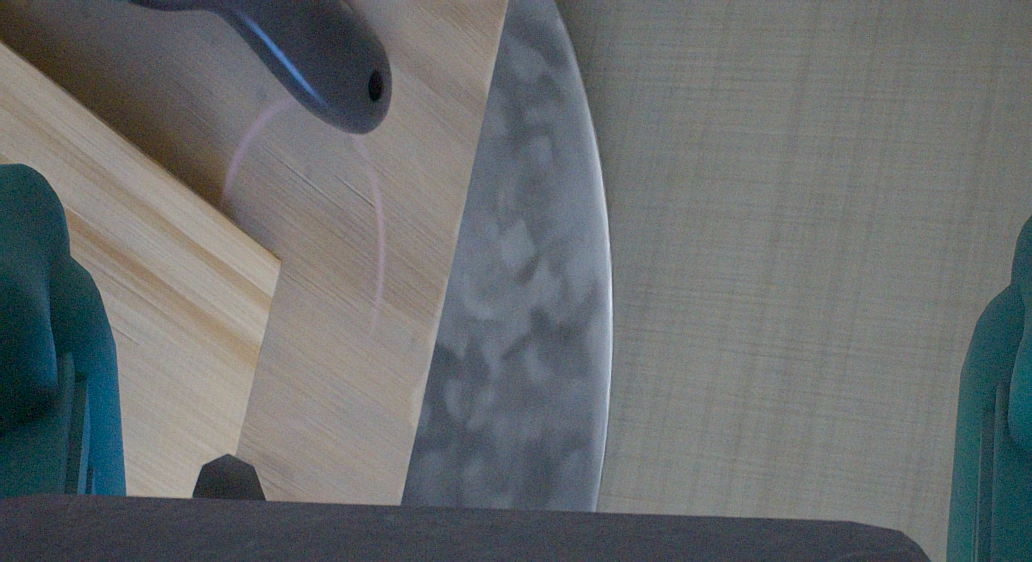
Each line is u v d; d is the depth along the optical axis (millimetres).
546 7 1436
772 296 1575
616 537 79
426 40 911
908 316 1522
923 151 1547
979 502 150
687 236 1620
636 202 1648
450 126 925
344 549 78
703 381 1584
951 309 1508
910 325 1519
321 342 872
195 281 791
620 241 1646
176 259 783
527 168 1505
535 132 1492
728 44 1644
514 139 1502
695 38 1659
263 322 818
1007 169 1514
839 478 1516
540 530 79
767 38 1630
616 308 1634
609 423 1612
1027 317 154
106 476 162
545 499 1510
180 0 789
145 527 79
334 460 881
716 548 78
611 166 1666
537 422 1522
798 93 1606
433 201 919
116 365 163
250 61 835
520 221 1520
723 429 1567
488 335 1542
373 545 78
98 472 161
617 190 1659
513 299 1531
